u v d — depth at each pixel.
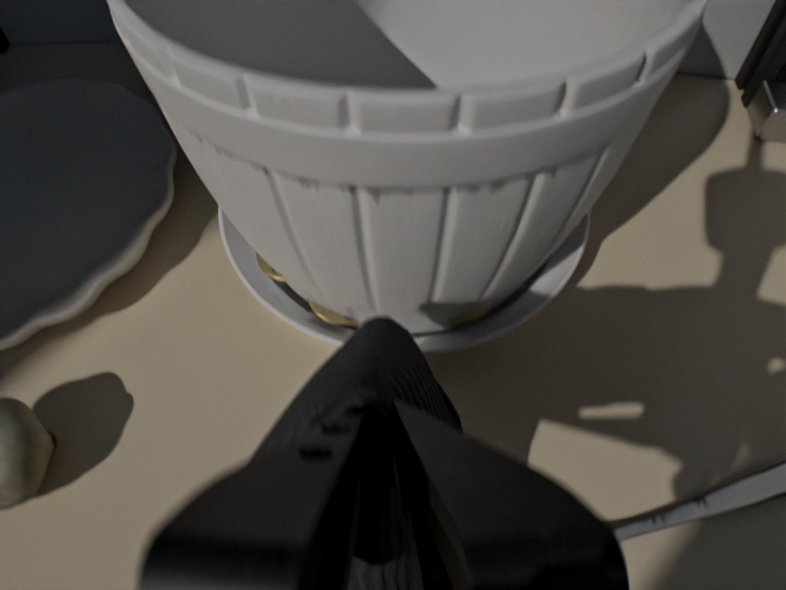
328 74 0.326
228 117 0.147
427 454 0.102
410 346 0.180
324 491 0.086
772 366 0.276
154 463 0.258
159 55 0.145
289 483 0.088
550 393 0.273
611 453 0.258
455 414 0.264
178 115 0.167
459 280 0.213
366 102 0.130
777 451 0.255
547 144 0.149
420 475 0.101
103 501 0.250
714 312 0.292
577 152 0.159
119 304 0.300
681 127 0.359
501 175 0.156
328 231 0.183
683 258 0.309
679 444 0.259
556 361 0.281
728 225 0.320
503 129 0.139
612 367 0.278
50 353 0.287
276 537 0.071
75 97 0.355
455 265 0.199
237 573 0.066
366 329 0.189
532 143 0.146
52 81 0.356
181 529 0.071
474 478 0.090
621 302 0.296
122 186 0.323
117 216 0.312
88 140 0.343
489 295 0.245
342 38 0.315
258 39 0.285
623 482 0.251
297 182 0.164
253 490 0.085
